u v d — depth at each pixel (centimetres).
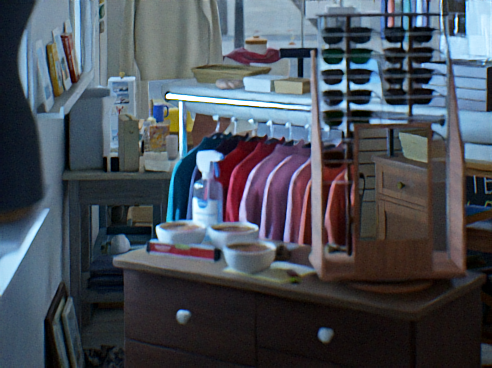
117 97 638.6
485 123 444.8
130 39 805.4
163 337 370.8
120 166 590.5
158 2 805.6
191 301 364.7
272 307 349.9
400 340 329.2
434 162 413.3
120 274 597.7
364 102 359.7
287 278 353.4
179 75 808.0
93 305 659.4
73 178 577.1
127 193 581.0
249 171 417.1
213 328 361.0
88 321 627.8
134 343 376.8
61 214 576.8
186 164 427.2
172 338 369.1
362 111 359.9
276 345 349.8
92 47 722.2
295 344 346.5
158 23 806.6
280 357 349.4
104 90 625.4
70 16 611.3
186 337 366.3
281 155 420.3
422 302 332.1
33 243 442.4
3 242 222.4
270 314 350.3
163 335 370.8
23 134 233.6
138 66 807.1
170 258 375.5
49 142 535.7
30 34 472.9
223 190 419.2
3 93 233.7
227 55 797.6
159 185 580.9
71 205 580.4
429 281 347.0
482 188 615.4
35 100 480.6
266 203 403.9
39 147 238.7
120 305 655.3
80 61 716.2
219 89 508.5
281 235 408.7
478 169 449.5
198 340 364.1
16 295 445.7
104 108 587.8
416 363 329.3
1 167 229.4
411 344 328.9
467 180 615.7
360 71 359.2
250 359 354.7
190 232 381.1
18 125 233.3
